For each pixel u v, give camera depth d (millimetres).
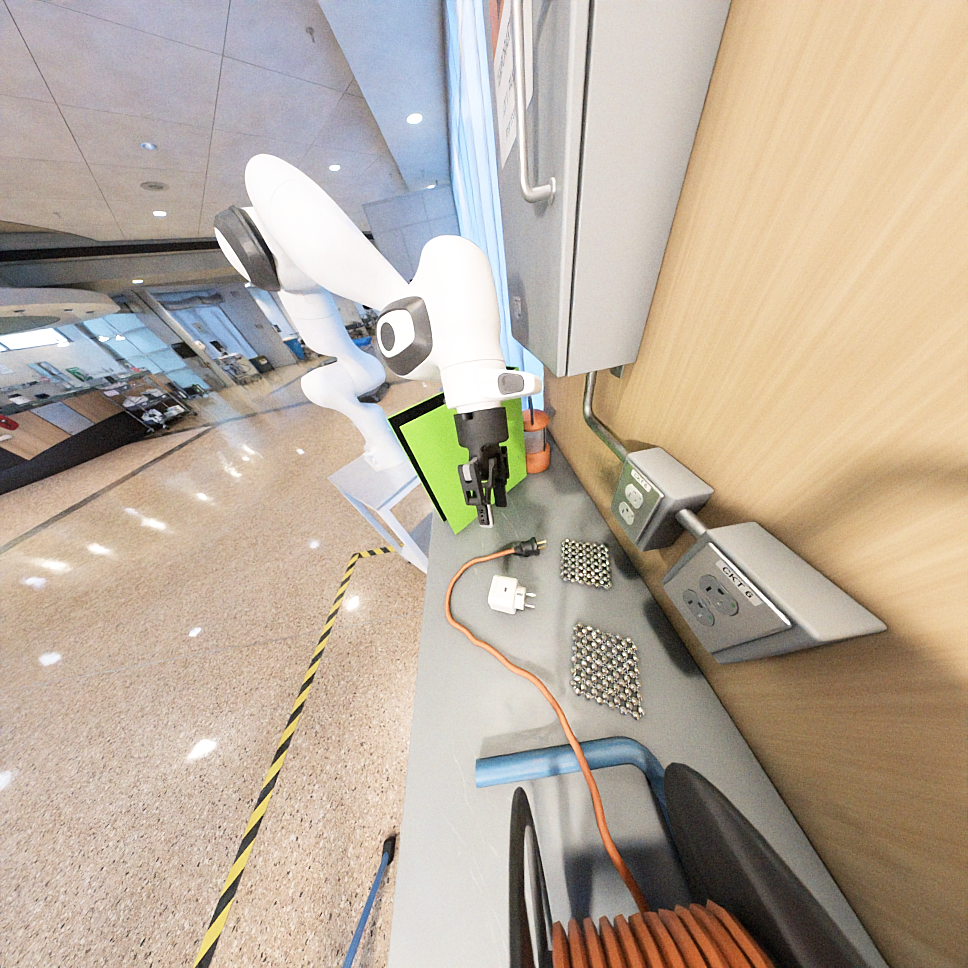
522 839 143
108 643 1391
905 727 145
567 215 213
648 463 282
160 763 939
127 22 1801
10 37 1738
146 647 1328
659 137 188
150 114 2521
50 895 745
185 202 4163
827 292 140
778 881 104
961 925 140
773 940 114
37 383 6272
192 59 2127
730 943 117
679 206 216
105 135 2633
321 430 3409
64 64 1957
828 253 137
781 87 141
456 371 257
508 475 385
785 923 105
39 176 2956
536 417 572
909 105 106
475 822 256
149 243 5181
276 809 796
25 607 1742
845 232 129
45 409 3973
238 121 2843
